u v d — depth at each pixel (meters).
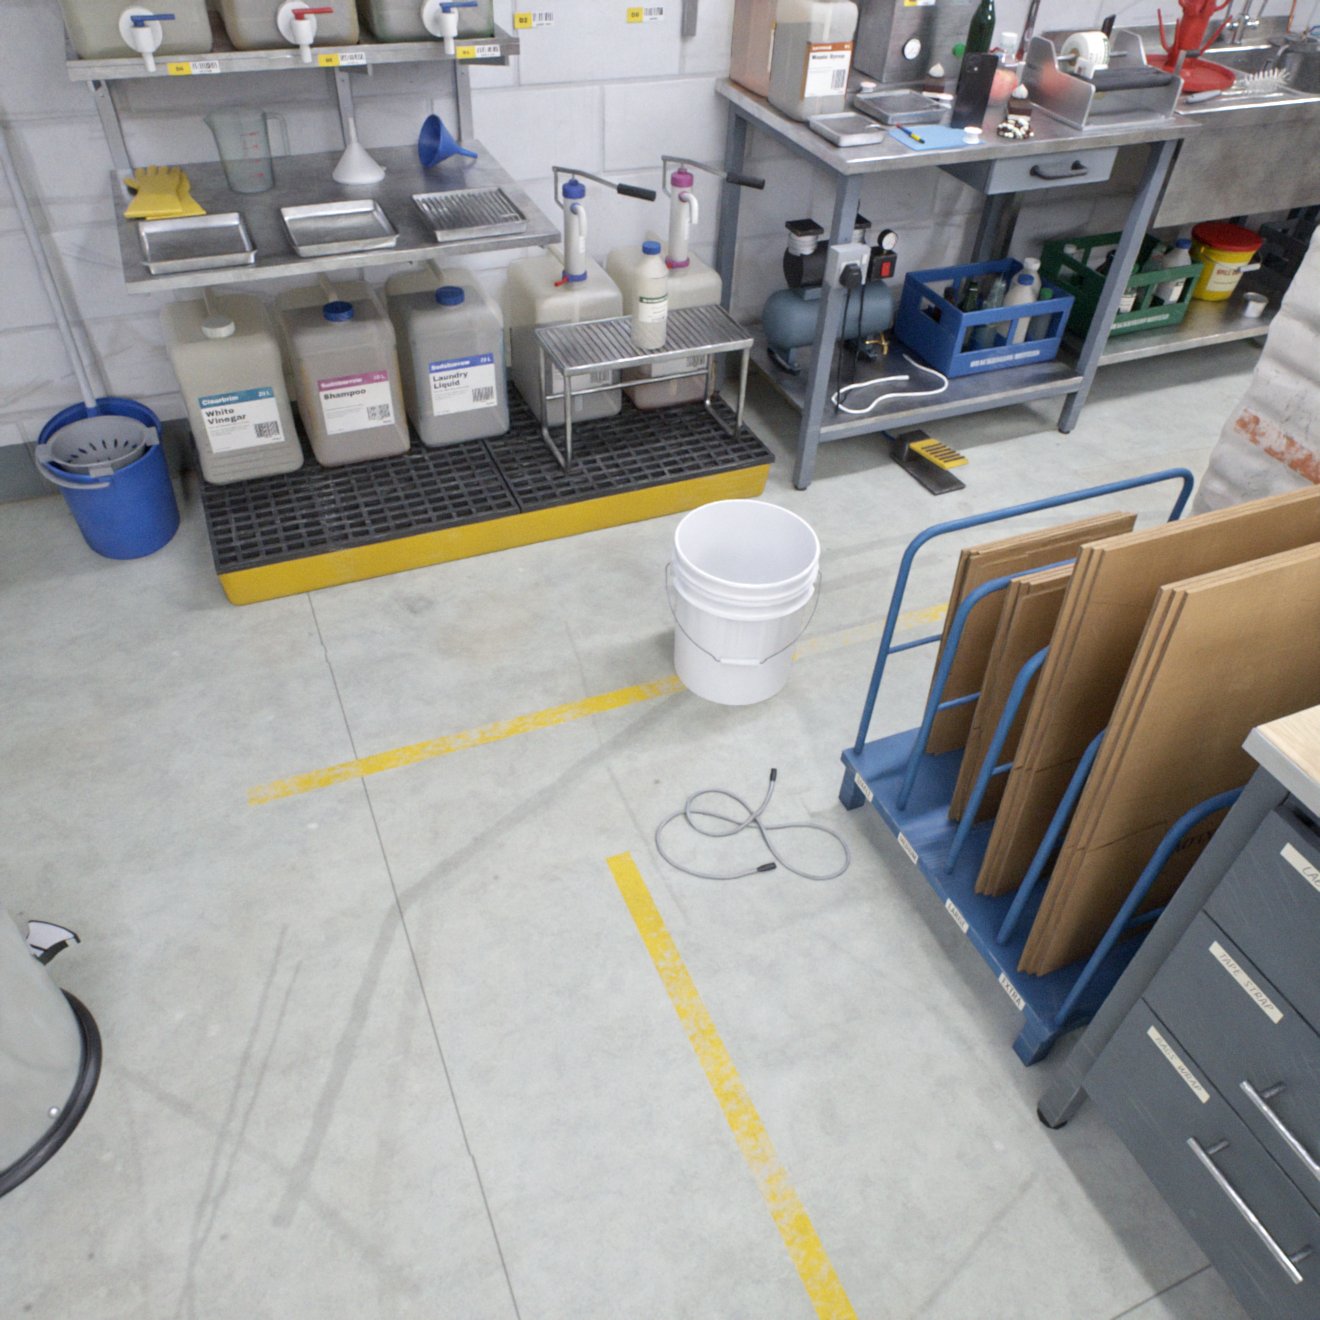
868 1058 1.743
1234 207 3.011
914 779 1.899
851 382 3.034
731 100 2.723
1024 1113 1.686
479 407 2.780
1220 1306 1.494
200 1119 1.624
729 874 2.001
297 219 2.190
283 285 2.695
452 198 2.271
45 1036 1.531
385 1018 1.758
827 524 2.856
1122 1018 1.432
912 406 2.947
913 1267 1.514
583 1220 1.541
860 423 2.887
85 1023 1.710
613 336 2.681
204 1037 1.721
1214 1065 1.265
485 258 2.858
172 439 2.841
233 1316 1.433
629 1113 1.659
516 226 2.180
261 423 2.572
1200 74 2.981
